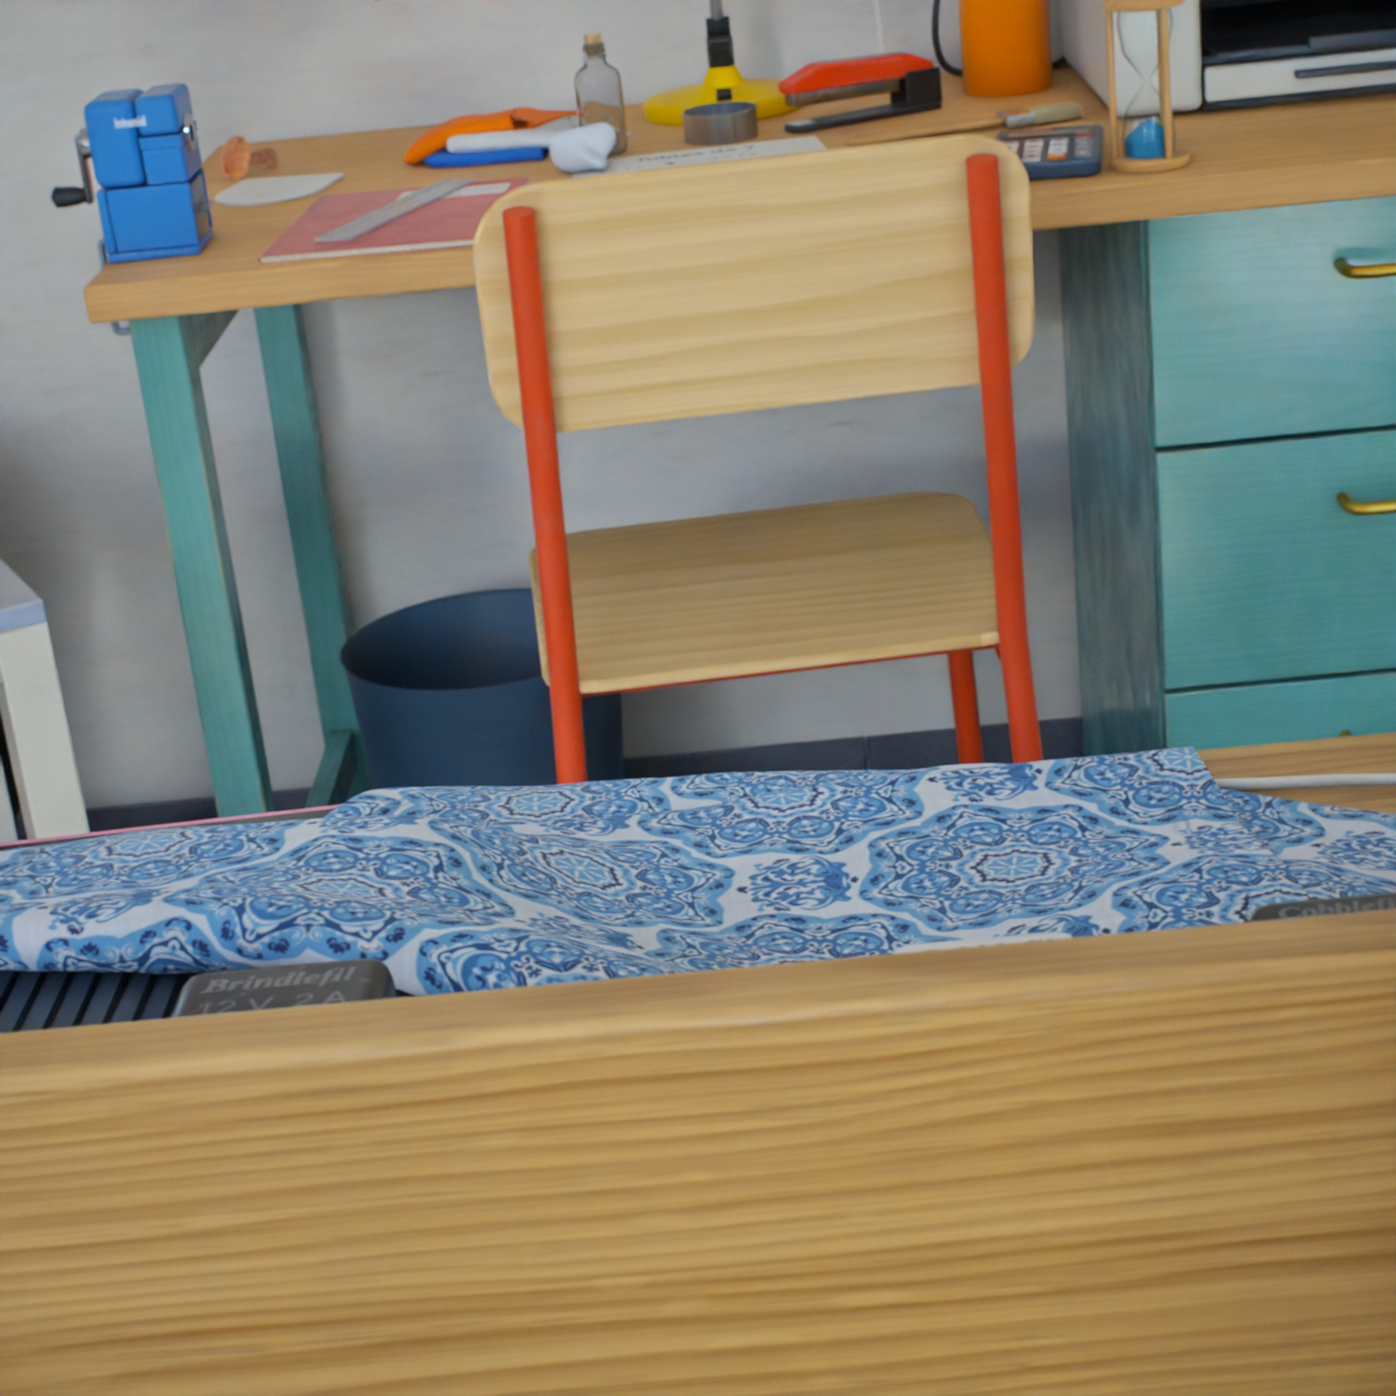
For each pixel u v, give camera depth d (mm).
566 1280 457
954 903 729
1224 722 2113
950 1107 445
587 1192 451
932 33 2414
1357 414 2020
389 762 2431
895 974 445
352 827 729
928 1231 454
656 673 1921
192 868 714
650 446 2632
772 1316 460
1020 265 1808
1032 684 1939
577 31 2484
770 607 2026
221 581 2080
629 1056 441
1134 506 2166
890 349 1830
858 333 1822
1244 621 2082
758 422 2623
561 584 1872
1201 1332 461
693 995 445
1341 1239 454
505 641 2611
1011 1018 438
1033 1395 466
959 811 785
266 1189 450
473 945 646
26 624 1856
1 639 1851
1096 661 2536
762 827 786
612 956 653
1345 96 2162
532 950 646
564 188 1755
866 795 799
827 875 751
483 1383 465
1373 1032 439
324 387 2610
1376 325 1995
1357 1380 465
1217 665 2095
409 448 2632
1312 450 2031
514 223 1740
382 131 2489
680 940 702
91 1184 450
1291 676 2099
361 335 2591
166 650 2711
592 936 684
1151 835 760
